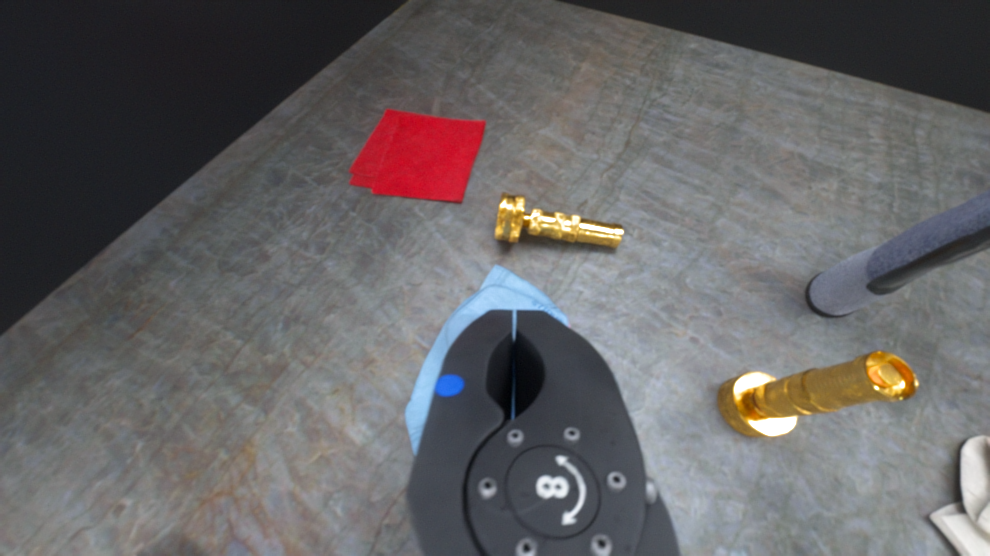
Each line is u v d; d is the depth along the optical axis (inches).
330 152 19.11
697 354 13.42
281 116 20.64
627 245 15.74
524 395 6.27
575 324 14.15
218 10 16.57
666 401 12.69
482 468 3.54
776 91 20.10
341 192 17.77
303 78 21.70
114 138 15.34
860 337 13.47
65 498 11.93
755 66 21.19
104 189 15.79
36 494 12.01
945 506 10.87
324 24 21.35
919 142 17.95
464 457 3.65
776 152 17.96
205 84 17.42
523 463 3.58
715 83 20.59
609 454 3.66
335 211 17.23
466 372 4.78
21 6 11.77
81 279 15.99
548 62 22.06
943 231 9.30
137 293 15.54
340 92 21.46
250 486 11.92
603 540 2.88
